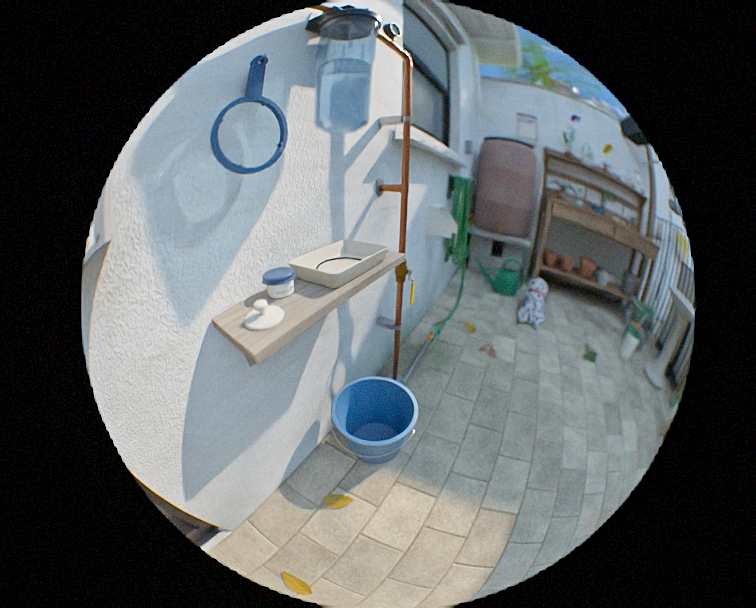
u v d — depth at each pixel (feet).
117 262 0.439
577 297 5.982
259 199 1.112
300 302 1.197
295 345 1.736
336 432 2.538
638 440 1.471
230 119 0.708
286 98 0.920
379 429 2.603
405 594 0.706
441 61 2.958
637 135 1.829
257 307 0.980
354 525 1.513
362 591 0.741
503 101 5.150
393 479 2.027
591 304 5.604
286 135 0.962
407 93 1.520
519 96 4.715
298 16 0.402
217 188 0.849
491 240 6.490
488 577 0.748
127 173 0.320
